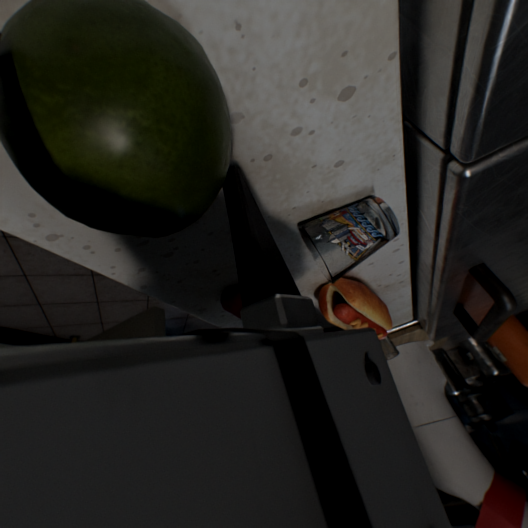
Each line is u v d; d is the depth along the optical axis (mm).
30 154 69
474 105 118
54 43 62
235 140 150
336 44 125
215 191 96
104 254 194
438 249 234
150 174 73
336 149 169
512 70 106
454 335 708
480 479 464
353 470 53
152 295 248
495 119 123
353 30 122
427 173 185
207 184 88
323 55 127
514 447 2072
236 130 145
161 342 54
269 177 175
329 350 65
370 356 81
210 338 63
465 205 171
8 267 1381
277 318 90
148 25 71
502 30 95
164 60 70
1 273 1403
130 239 189
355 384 67
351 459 54
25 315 1720
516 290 344
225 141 91
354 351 75
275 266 103
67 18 64
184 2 103
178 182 78
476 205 173
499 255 245
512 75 108
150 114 68
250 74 126
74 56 63
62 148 66
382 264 304
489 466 484
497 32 96
